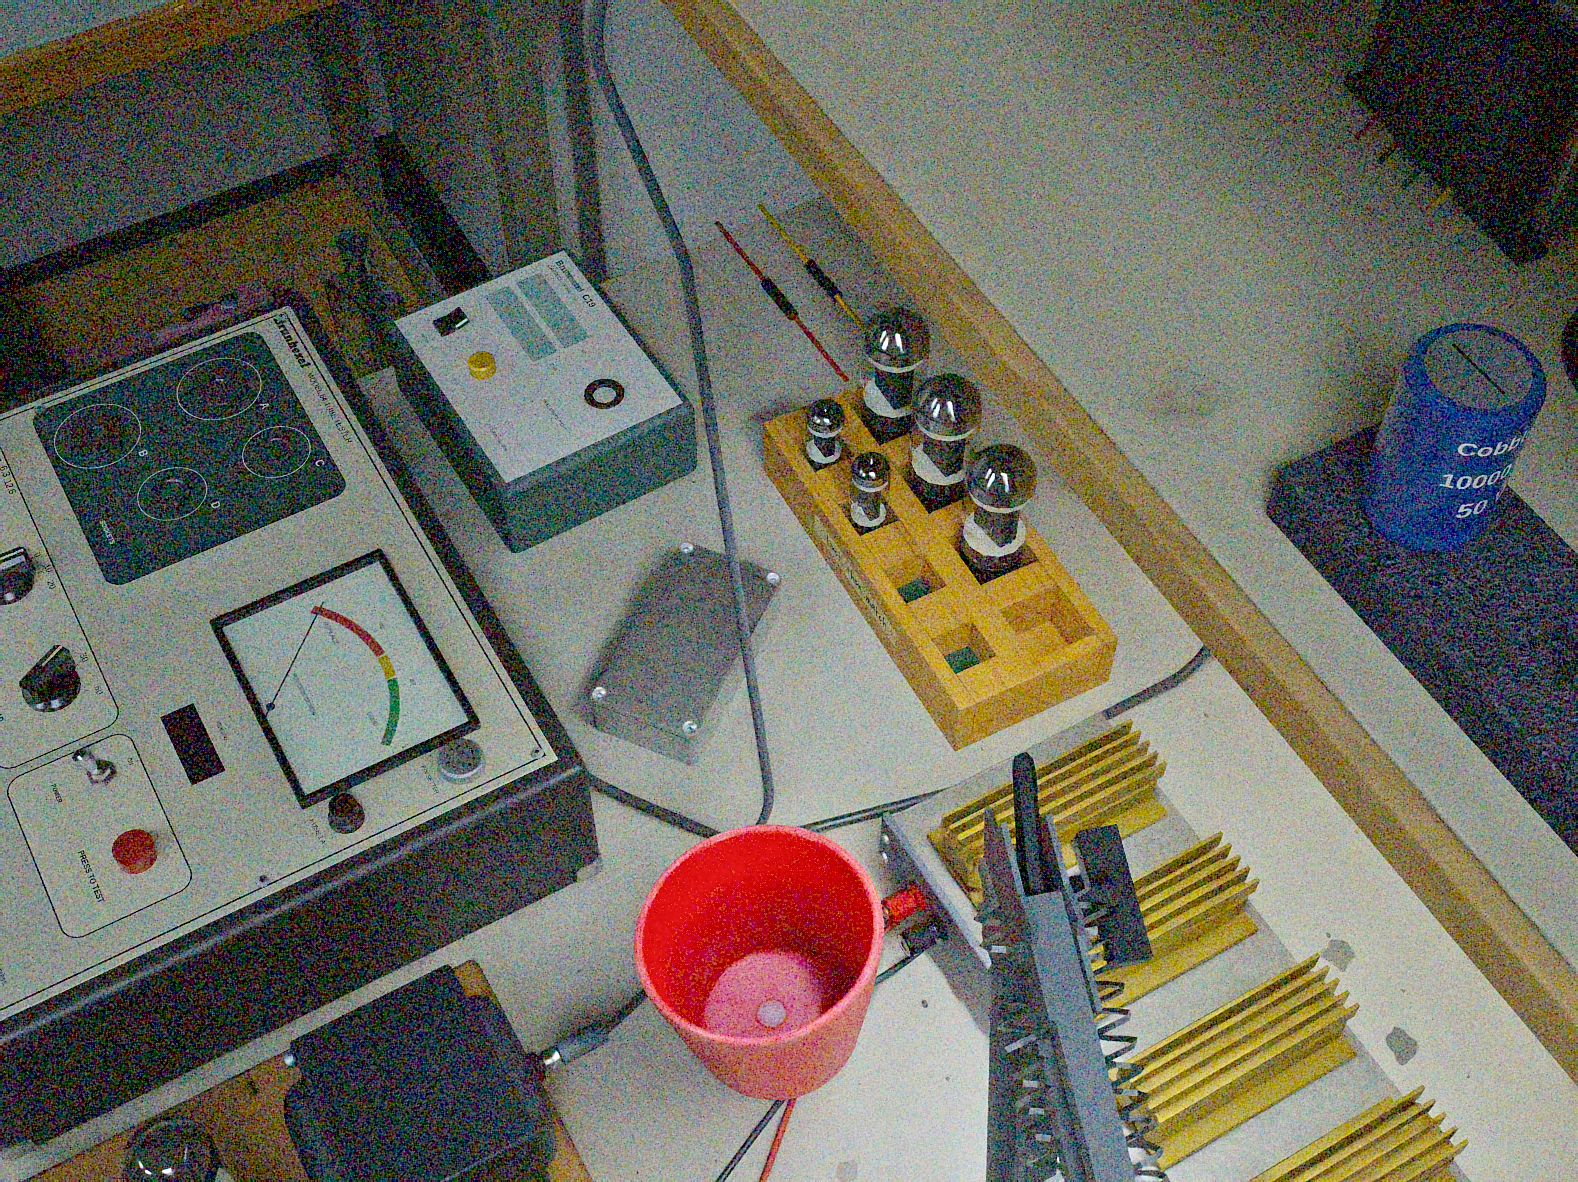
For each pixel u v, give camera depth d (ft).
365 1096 2.583
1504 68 1.950
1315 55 2.274
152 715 3.046
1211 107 2.221
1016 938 1.597
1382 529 1.776
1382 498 1.754
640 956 2.859
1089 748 3.121
